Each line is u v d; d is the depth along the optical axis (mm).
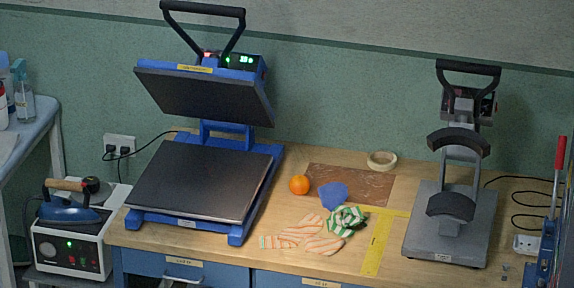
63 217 3953
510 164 4032
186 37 3647
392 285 3547
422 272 3573
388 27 3848
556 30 3714
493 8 3723
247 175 3795
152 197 3687
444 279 3547
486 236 3650
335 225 3711
